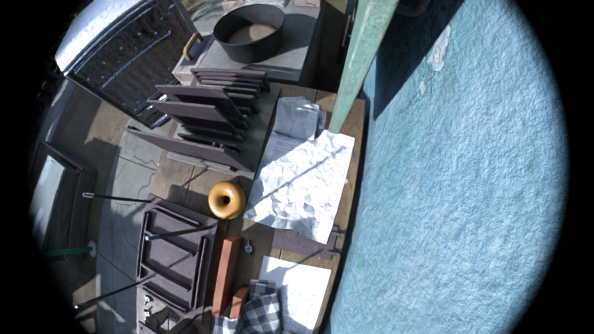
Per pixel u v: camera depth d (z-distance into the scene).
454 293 0.095
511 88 0.075
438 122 0.179
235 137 0.424
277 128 0.459
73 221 0.939
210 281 0.393
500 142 0.088
